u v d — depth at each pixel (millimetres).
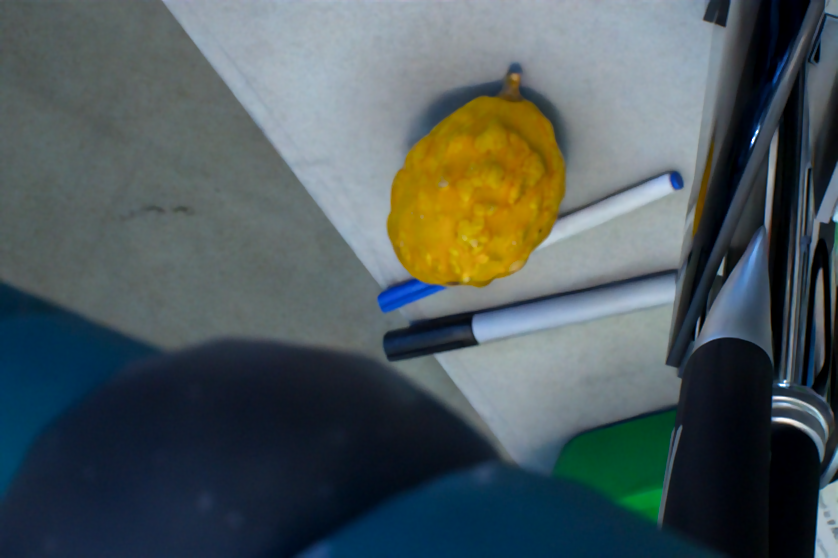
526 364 775
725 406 337
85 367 66
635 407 780
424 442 61
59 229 1843
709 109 449
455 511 55
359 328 1853
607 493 744
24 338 67
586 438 787
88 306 1914
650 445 756
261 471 57
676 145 678
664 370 761
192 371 62
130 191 1785
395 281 759
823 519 740
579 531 55
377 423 60
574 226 706
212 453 58
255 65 693
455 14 658
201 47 695
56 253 1868
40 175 1795
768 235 445
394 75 683
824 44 409
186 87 1679
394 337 767
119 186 1784
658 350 754
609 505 59
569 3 644
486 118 653
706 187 414
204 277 1848
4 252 1884
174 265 1844
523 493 57
